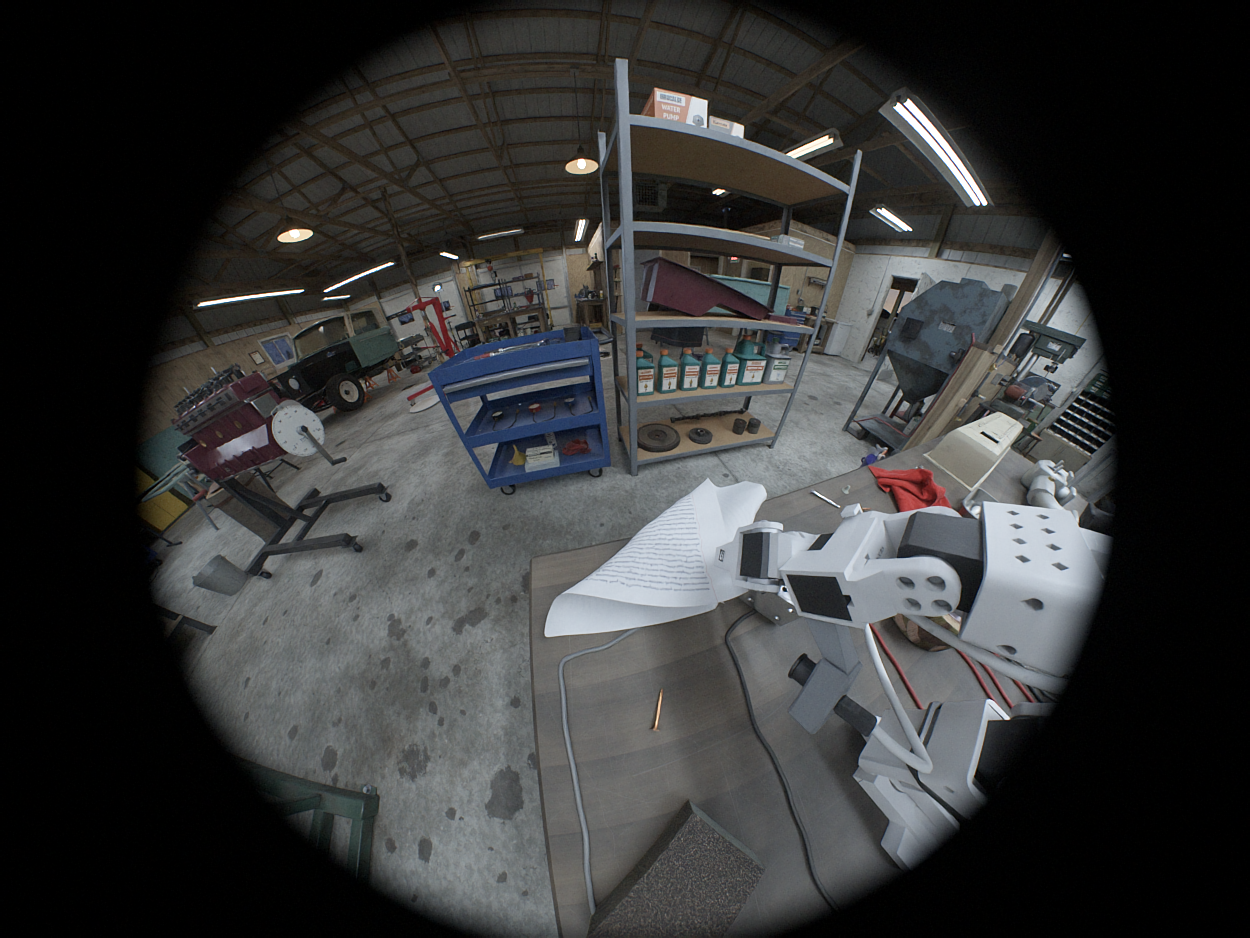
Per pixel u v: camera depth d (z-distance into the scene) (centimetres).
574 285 698.6
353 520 121.6
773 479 139.9
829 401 234.2
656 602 17.1
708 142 47.6
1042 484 17.7
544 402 138.7
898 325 110.7
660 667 16.2
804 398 237.6
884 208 168.7
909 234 212.6
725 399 230.8
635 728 12.8
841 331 393.3
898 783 5.3
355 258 375.0
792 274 345.5
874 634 14.9
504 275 613.5
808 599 8.8
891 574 5.6
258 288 214.7
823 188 60.1
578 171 182.8
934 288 79.2
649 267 88.4
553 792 9.3
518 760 46.5
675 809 8.5
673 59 136.1
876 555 7.5
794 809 7.0
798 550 10.9
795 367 335.1
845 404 229.7
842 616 7.2
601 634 18.6
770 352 121.2
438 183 292.9
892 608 5.6
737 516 25.1
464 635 77.0
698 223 616.7
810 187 62.6
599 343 92.1
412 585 91.4
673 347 410.2
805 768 9.0
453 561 103.5
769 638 16.9
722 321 93.7
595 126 260.5
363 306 510.8
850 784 7.3
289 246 238.2
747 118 149.2
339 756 33.0
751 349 115.5
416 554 105.1
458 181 319.7
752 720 12.1
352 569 93.5
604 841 7.1
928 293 83.8
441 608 84.6
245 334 214.2
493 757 46.2
